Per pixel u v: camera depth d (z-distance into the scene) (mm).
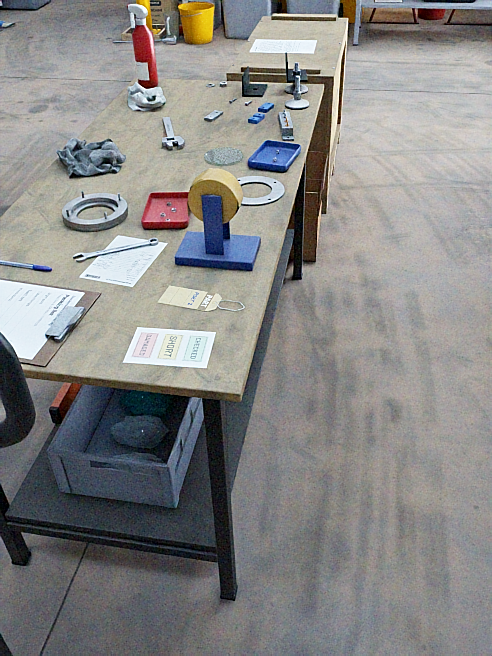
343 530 1768
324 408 2126
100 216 1574
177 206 1597
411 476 1903
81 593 1646
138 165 1794
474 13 5980
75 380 1140
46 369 1146
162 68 4961
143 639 1550
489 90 4396
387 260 2802
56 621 1591
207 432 1238
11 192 3402
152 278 1360
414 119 4032
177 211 1577
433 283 2659
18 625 1585
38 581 1675
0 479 1935
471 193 3256
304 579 1659
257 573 1676
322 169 2965
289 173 1730
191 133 1960
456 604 1597
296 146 1829
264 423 2082
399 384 2204
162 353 1169
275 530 1774
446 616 1574
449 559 1692
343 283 2677
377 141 3786
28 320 1251
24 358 1165
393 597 1615
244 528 1781
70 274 1380
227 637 1549
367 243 2914
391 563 1687
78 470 1543
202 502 1588
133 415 1806
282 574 1672
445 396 2154
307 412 2114
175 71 4896
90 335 1217
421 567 1676
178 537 1514
